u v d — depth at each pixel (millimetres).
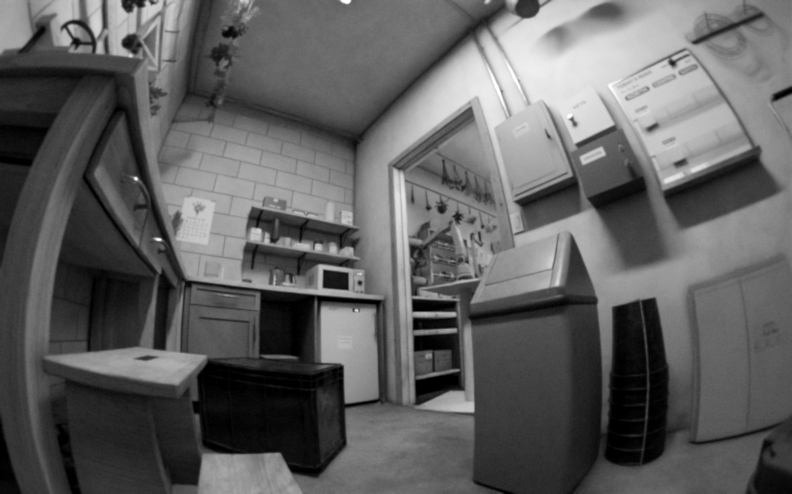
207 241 2090
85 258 506
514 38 1479
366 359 2133
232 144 2407
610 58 927
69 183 177
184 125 2114
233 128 2442
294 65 2163
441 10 1668
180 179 2029
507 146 1413
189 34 1432
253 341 1634
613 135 856
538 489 529
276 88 2409
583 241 1100
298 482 746
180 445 404
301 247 2452
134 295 1203
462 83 1900
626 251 917
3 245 252
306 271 2593
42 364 122
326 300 2280
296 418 885
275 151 2687
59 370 130
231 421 903
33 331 115
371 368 2136
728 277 492
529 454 594
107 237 384
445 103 2045
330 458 967
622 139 822
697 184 632
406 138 2440
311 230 2731
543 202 1302
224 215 2234
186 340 1389
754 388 254
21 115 103
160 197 549
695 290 617
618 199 954
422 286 3134
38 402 96
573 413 547
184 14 1121
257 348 1637
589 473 570
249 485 365
